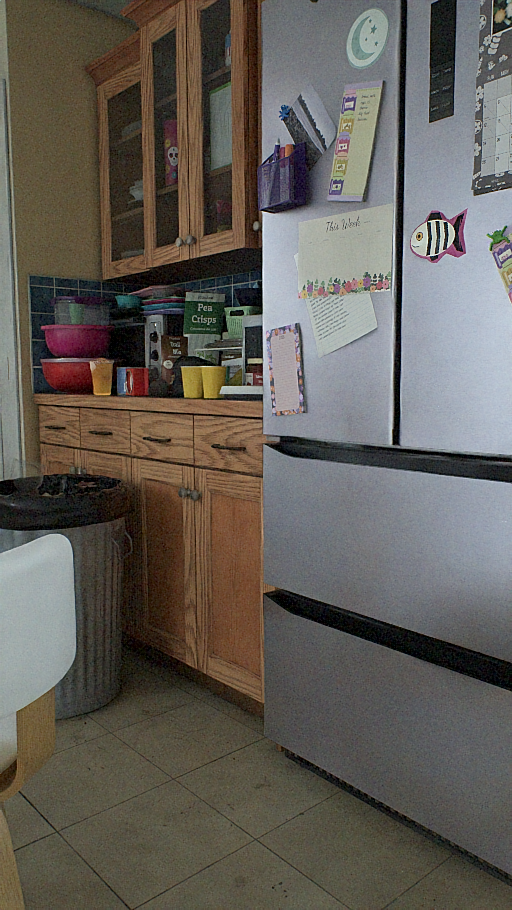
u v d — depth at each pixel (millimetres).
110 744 1903
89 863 1438
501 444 1224
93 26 2838
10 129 2656
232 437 1905
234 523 1943
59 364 2600
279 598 1748
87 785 1713
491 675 1327
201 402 1972
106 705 2129
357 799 1650
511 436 1209
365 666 1501
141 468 2264
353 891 1356
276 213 1594
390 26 1327
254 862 1439
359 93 1385
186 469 2077
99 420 2444
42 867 1427
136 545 2324
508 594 1236
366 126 1379
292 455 1684
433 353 1313
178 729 1982
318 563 1582
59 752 1864
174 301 2657
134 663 2440
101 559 2048
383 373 1404
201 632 2086
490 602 1264
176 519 2154
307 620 1623
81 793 1680
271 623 1719
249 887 1368
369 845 1489
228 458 1925
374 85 1357
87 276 2909
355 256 1431
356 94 1391
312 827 1549
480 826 1317
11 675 880
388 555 1430
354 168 1409
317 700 1619
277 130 1572
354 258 1434
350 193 1421
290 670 1681
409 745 1428
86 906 1322
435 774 1385
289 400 1603
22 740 930
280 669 1708
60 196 2805
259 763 1806
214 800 1650
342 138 1426
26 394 2780
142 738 1934
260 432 1818
